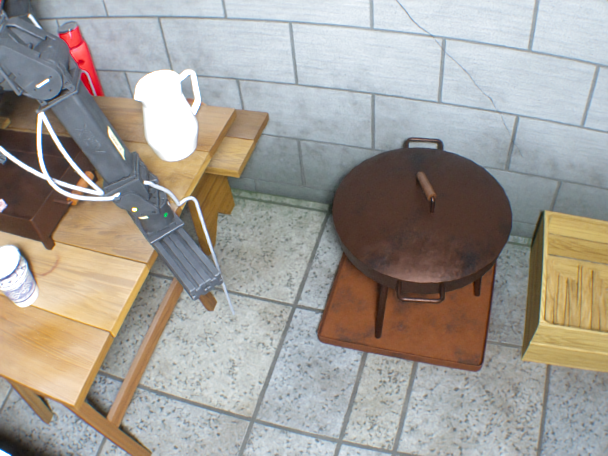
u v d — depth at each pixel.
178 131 1.109
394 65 1.549
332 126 1.784
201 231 1.858
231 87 1.773
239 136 1.655
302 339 1.712
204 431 1.528
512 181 1.739
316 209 2.054
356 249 1.386
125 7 1.627
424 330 1.659
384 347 1.633
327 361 1.657
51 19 1.735
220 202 1.957
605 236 1.688
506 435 1.453
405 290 1.372
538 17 1.301
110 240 1.040
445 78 1.532
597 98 1.416
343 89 1.667
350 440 1.488
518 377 1.567
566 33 1.307
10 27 0.707
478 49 1.430
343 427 1.518
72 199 0.988
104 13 1.663
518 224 1.872
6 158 0.963
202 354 1.695
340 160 1.887
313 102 1.732
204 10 1.571
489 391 1.548
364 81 1.619
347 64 1.591
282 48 1.607
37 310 0.941
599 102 1.423
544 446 1.414
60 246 1.038
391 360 1.643
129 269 0.992
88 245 1.035
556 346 1.500
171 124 1.093
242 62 1.685
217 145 1.217
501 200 1.449
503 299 1.749
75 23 1.591
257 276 1.876
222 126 1.232
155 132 1.102
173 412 1.570
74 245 1.039
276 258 1.919
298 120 1.804
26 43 0.734
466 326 1.656
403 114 1.671
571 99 1.449
